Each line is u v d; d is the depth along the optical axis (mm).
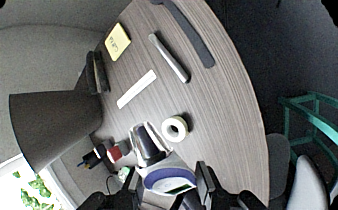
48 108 228
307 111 283
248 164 196
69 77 524
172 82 232
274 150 359
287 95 565
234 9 573
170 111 254
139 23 225
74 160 428
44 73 400
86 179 437
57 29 479
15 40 230
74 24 575
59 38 491
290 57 479
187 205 268
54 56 458
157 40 208
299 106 355
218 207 50
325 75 310
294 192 221
